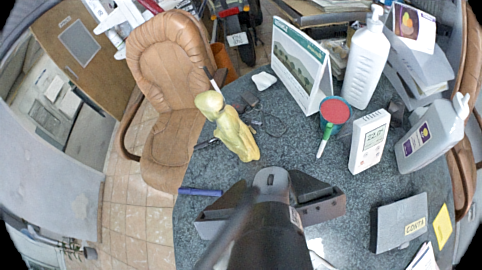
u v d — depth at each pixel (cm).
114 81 192.2
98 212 121.0
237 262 6.9
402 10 20.8
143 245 97.5
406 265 11.0
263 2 279.6
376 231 18.7
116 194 133.7
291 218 10.5
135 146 160.5
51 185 70.5
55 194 72.0
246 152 31.8
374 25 19.2
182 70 77.5
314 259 21.4
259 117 44.1
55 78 228.1
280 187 20.4
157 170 77.6
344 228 24.0
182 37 60.3
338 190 12.8
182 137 85.7
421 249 10.5
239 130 26.5
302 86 37.3
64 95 268.7
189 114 93.0
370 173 27.7
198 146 42.6
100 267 84.0
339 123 29.8
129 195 128.5
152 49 70.9
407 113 29.9
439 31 26.9
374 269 15.5
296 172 20.4
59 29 78.8
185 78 80.8
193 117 91.2
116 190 136.5
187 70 76.8
